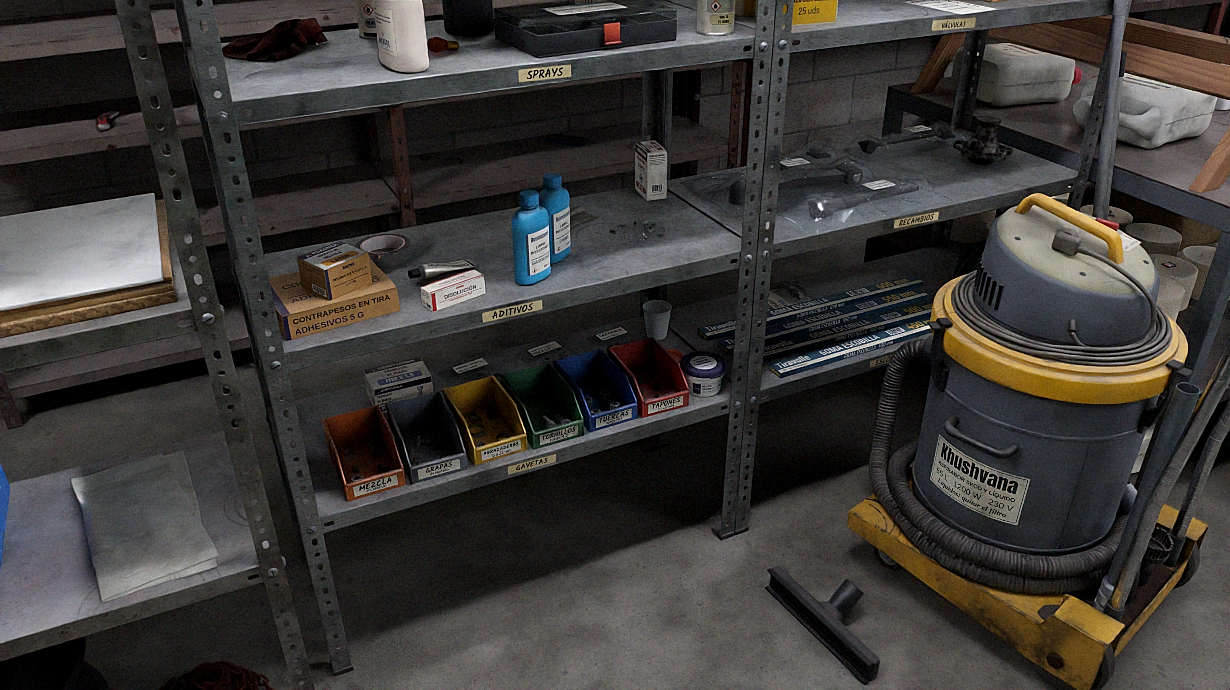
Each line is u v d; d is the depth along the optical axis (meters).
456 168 2.915
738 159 3.632
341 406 1.878
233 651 1.808
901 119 2.656
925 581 1.843
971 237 2.760
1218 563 1.986
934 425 1.788
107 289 1.194
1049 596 1.722
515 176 2.845
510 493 2.226
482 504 2.192
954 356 1.652
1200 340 1.945
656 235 1.791
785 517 2.140
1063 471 1.625
